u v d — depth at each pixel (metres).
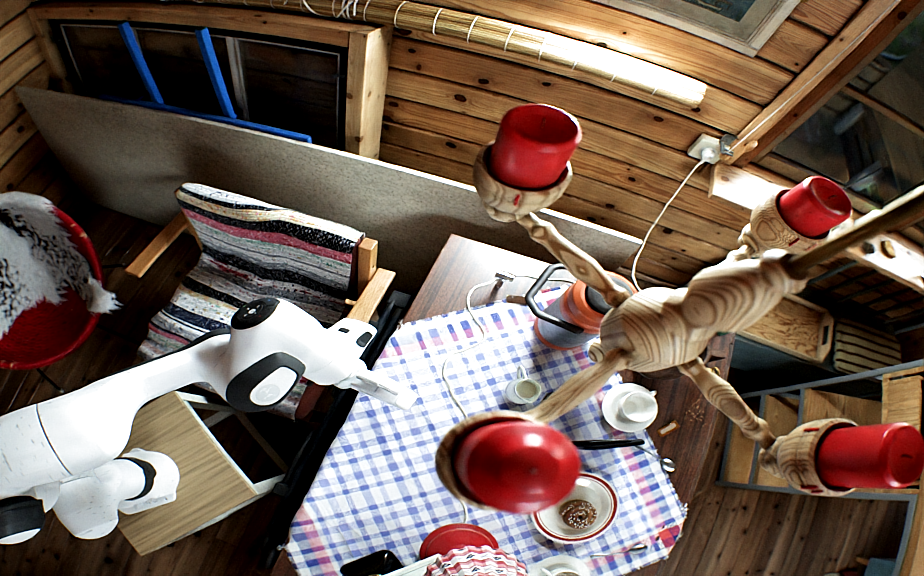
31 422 0.373
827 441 0.314
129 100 1.172
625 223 1.652
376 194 1.264
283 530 0.966
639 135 1.200
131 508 0.907
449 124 1.419
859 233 0.198
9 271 1.284
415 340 1.048
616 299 0.434
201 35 0.875
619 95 1.089
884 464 0.248
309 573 0.809
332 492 0.891
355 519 0.871
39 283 1.336
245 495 0.971
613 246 1.168
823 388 1.674
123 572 1.279
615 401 1.023
